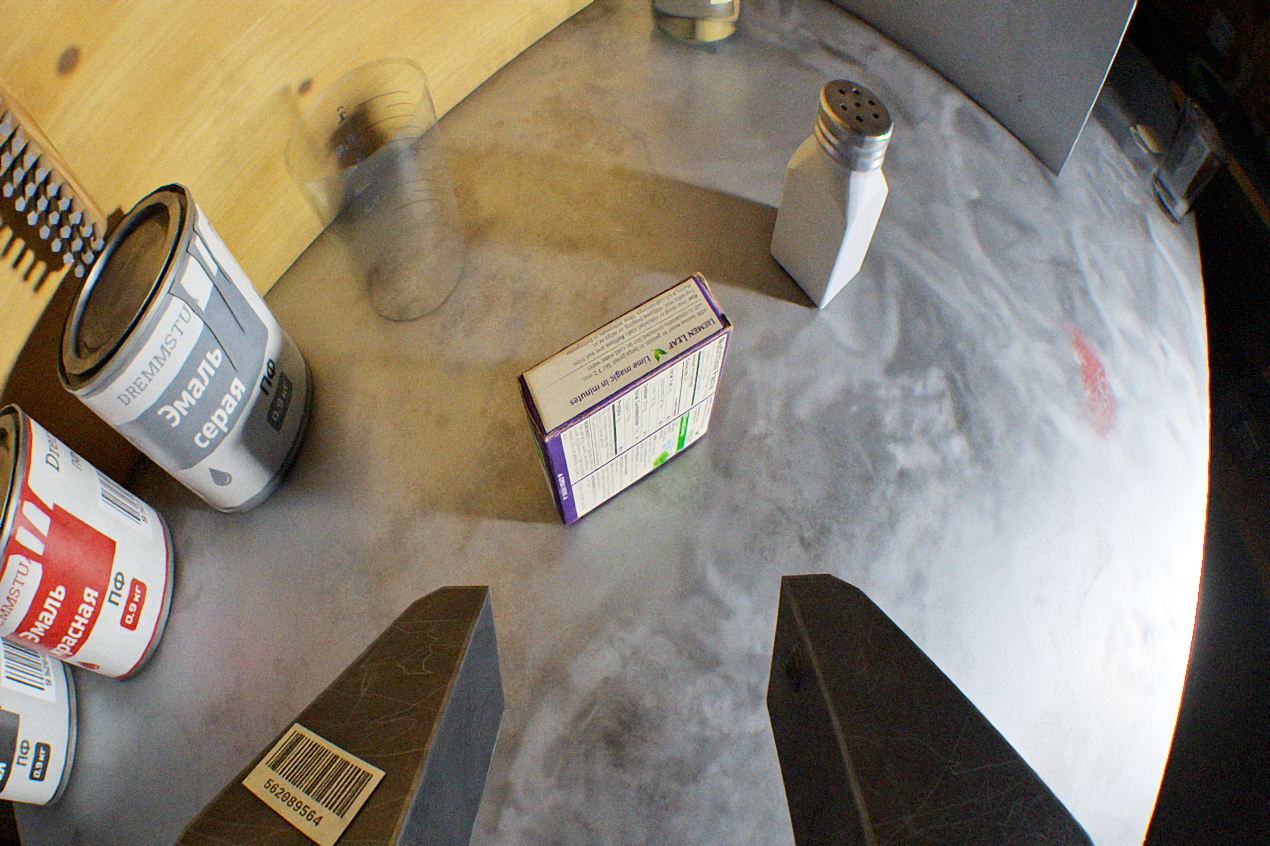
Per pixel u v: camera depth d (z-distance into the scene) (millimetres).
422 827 65
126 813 246
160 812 243
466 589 102
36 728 237
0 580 171
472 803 86
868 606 77
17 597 182
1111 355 203
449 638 90
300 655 259
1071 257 233
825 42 346
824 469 235
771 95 330
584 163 335
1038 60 221
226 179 288
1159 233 213
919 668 63
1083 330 215
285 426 287
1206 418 158
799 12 366
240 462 267
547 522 257
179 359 208
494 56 384
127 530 260
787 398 251
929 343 242
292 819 60
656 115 341
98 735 268
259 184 309
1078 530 183
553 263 310
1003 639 183
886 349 247
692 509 244
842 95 192
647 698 220
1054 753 155
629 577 240
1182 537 150
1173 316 190
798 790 72
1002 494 205
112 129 213
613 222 312
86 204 201
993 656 182
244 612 275
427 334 311
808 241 245
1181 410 170
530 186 337
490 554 257
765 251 284
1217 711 476
